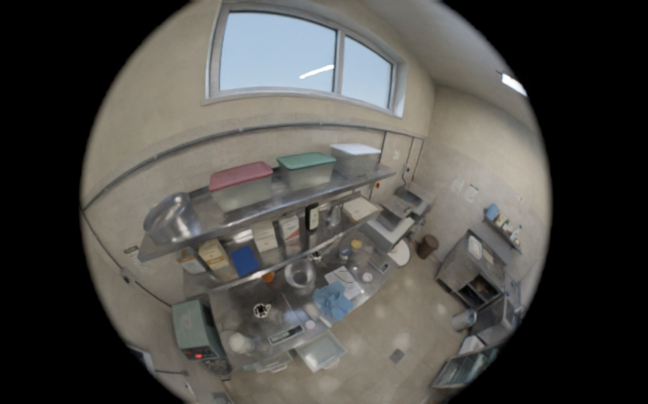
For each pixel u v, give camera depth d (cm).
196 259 50.5
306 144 74.2
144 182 30.4
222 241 73.2
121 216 22.3
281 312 77.5
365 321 136.8
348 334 123.8
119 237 21.6
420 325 114.2
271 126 55.1
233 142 52.2
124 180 20.6
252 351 53.5
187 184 47.1
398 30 40.6
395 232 139.7
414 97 104.6
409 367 65.0
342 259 126.1
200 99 32.9
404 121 115.6
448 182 168.1
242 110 46.6
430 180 198.5
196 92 30.0
